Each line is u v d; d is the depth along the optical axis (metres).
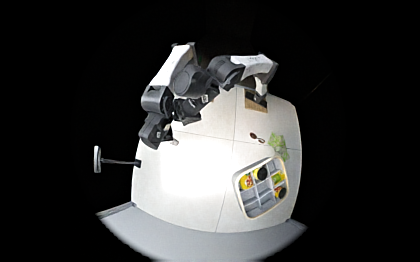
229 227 0.383
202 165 0.526
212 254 0.171
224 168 0.520
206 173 0.511
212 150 0.554
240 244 0.236
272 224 0.351
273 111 0.643
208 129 0.596
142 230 0.217
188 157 0.541
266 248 0.144
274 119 0.620
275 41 1.176
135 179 0.480
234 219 0.405
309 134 0.691
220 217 0.415
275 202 0.357
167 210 0.424
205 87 0.186
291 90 1.058
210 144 0.566
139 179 0.483
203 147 0.560
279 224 0.333
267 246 0.157
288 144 0.554
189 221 0.403
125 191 0.678
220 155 0.544
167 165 0.523
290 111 0.650
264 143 0.563
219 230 0.376
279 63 1.283
